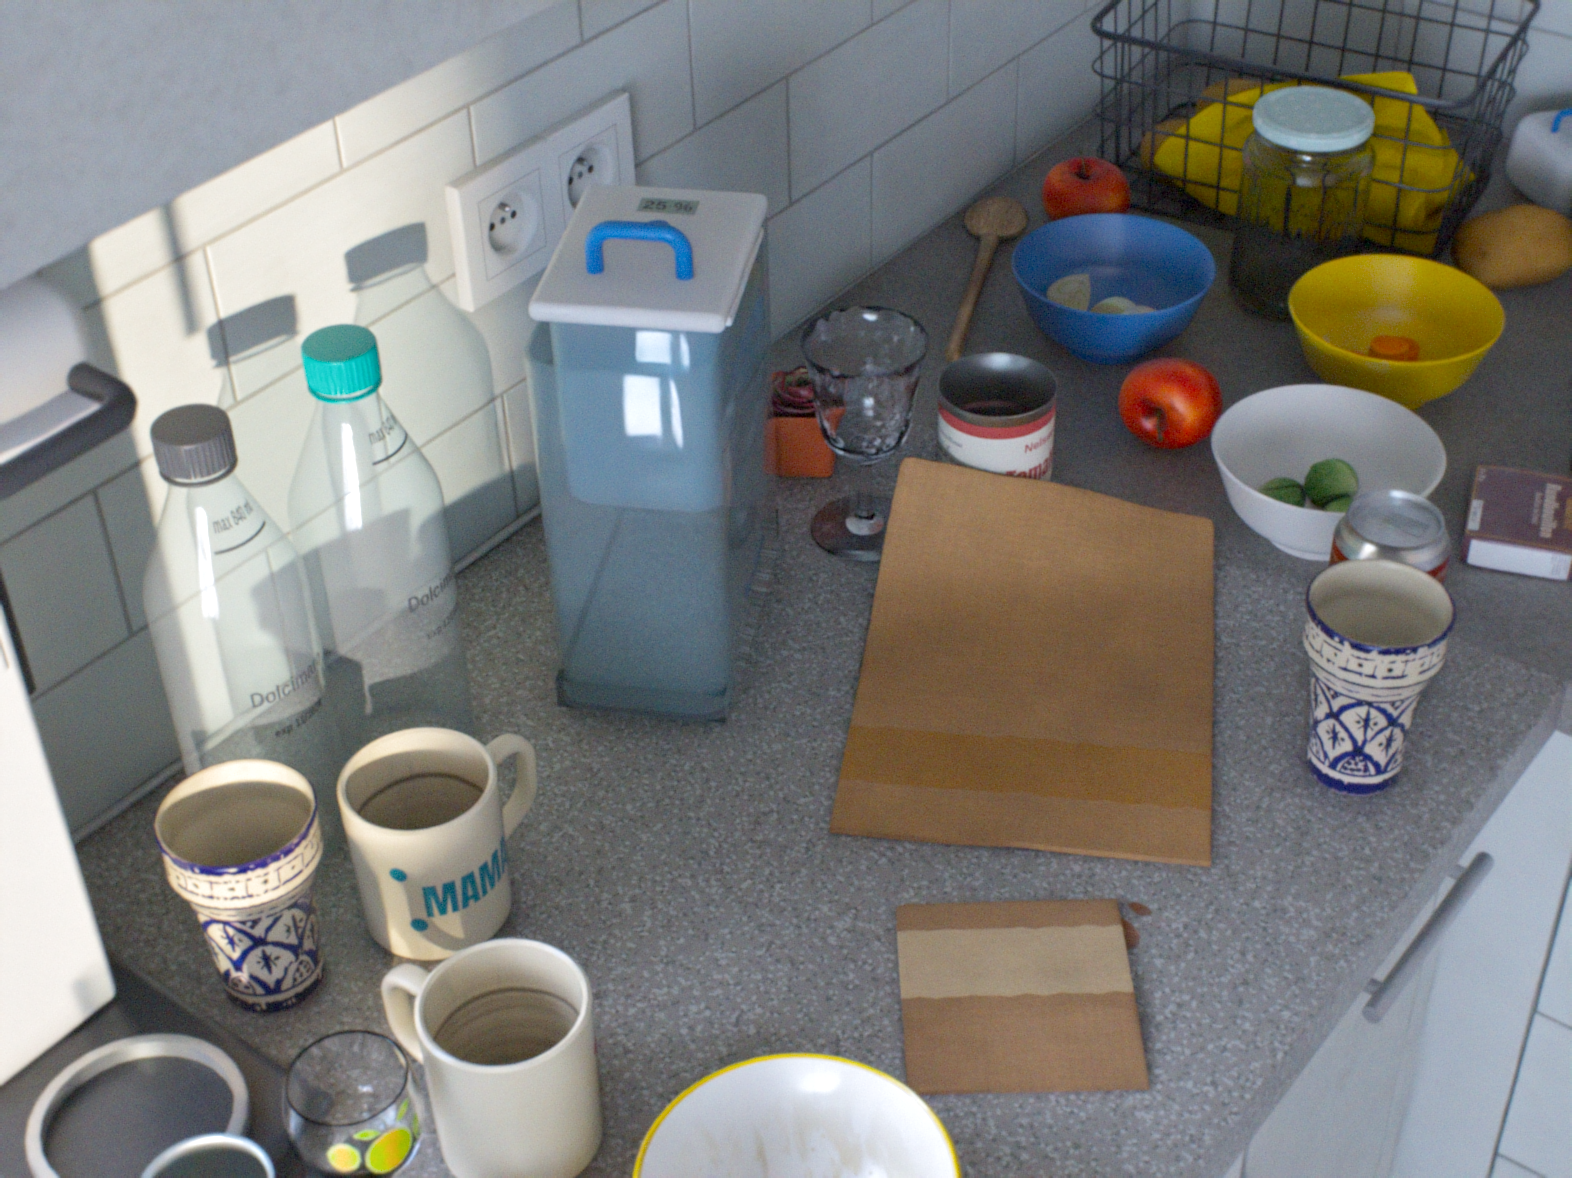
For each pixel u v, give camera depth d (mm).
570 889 1246
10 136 683
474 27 826
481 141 1346
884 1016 1170
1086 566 1439
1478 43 1876
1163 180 1831
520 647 1411
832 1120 1075
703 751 1332
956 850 1264
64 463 784
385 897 1180
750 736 1341
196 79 732
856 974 1193
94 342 1167
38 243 705
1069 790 1293
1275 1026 1160
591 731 1348
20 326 797
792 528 1501
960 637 1402
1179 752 1316
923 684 1367
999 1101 1126
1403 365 1523
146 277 1180
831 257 1704
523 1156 1064
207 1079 1114
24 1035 1110
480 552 1482
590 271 1247
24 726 1036
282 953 1154
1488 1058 1635
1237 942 1205
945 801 1288
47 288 811
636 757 1329
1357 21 1933
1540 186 1790
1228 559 1465
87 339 822
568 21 1369
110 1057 1118
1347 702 1245
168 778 1322
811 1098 1074
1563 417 1584
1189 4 2028
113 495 1215
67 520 1196
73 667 1238
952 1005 1168
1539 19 1833
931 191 1787
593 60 1401
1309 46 1890
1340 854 1255
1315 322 1628
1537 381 1620
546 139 1378
